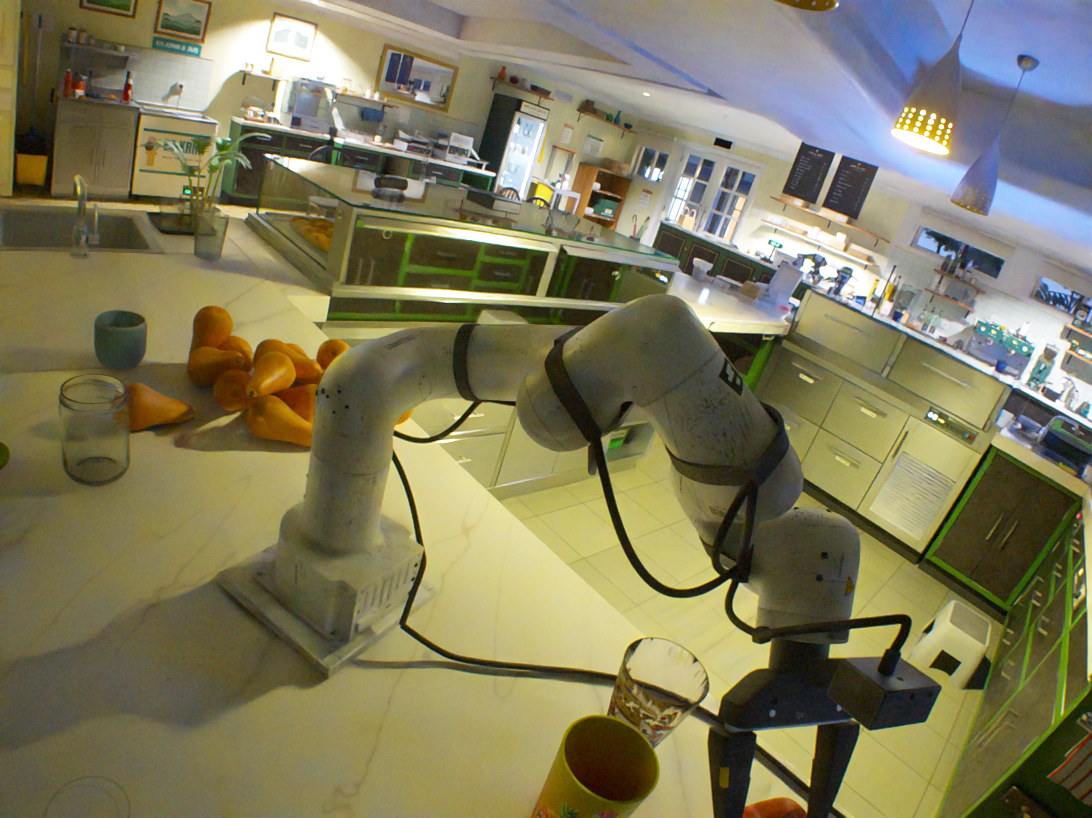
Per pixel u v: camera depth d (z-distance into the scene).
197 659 0.531
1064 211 2.716
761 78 2.913
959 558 3.087
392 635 0.645
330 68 6.306
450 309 1.849
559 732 0.597
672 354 0.435
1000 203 3.376
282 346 0.999
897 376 3.280
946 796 1.610
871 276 7.589
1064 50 1.870
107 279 1.227
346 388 0.524
